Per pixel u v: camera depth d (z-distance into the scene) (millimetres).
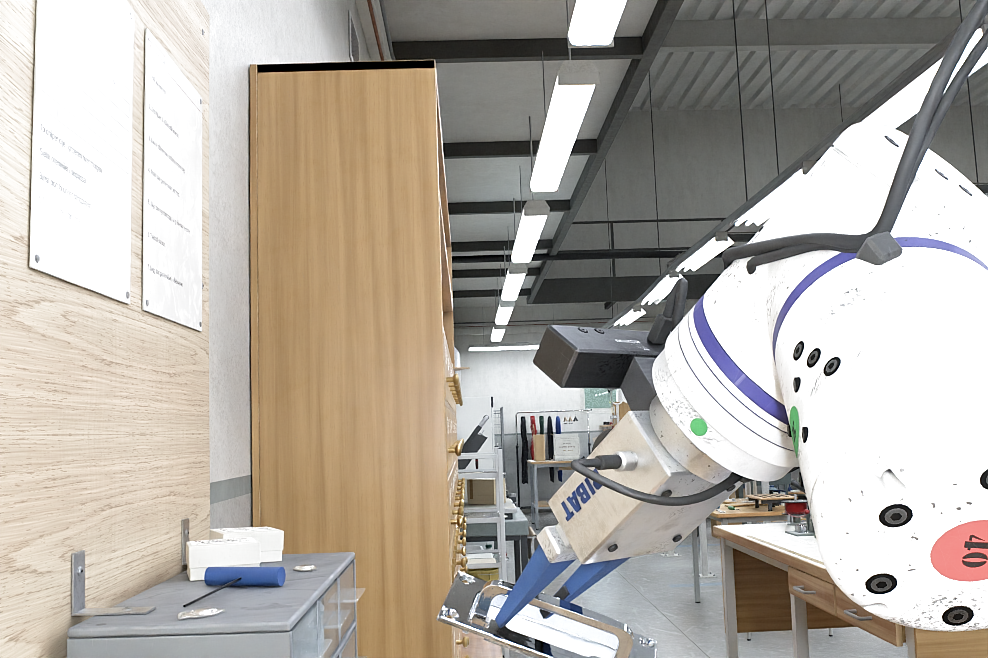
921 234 390
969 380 309
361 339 1577
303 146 1609
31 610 686
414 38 4839
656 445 509
